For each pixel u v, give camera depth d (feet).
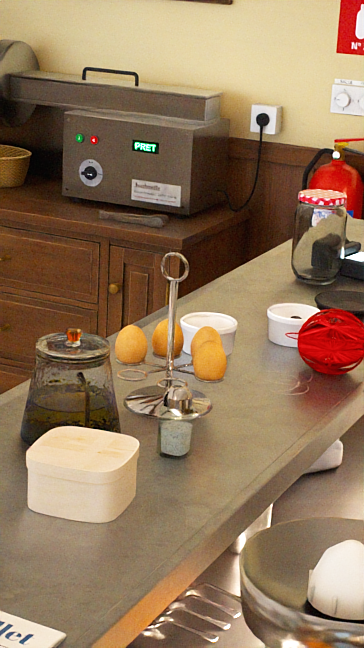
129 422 5.424
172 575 4.223
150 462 5.045
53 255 12.462
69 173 12.827
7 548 4.319
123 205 12.903
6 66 13.054
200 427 5.410
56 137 13.740
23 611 3.942
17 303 12.796
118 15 13.228
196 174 12.351
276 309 6.631
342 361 6.010
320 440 5.426
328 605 3.732
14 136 13.969
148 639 5.047
